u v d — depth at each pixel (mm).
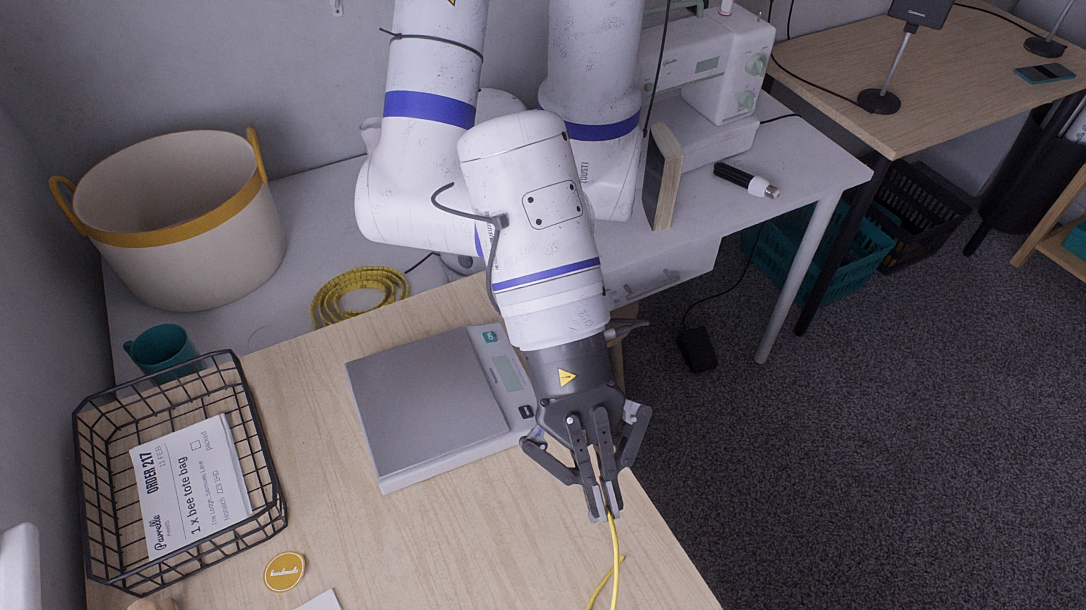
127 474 784
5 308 810
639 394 1932
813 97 1653
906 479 1767
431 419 797
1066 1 2148
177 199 1231
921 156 2701
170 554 653
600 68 894
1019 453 1826
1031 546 1652
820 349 2057
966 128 1581
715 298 2192
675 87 1261
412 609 690
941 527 1680
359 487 780
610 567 724
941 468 1791
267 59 1228
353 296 1168
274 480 709
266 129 1320
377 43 1309
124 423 829
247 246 1101
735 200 1368
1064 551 1643
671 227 1308
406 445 773
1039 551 1643
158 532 730
